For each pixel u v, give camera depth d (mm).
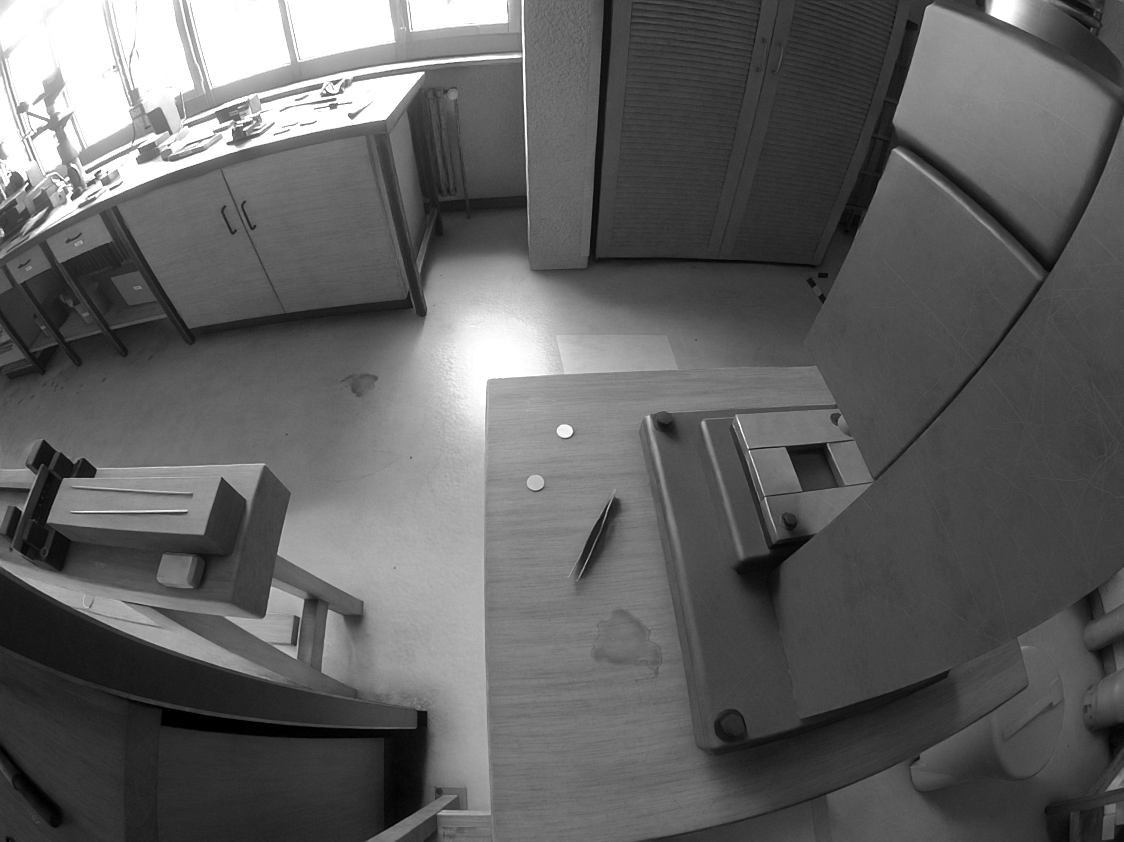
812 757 329
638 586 444
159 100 1263
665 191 1850
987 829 624
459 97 1960
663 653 402
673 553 427
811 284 2116
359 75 1644
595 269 2115
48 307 1706
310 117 1300
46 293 1766
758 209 1930
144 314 1711
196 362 1770
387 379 1686
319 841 510
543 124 1537
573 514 493
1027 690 599
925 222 184
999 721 577
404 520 1339
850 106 1467
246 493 444
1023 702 585
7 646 117
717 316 1922
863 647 250
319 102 1431
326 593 960
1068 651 908
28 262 1175
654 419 513
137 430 1530
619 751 348
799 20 1198
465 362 1737
